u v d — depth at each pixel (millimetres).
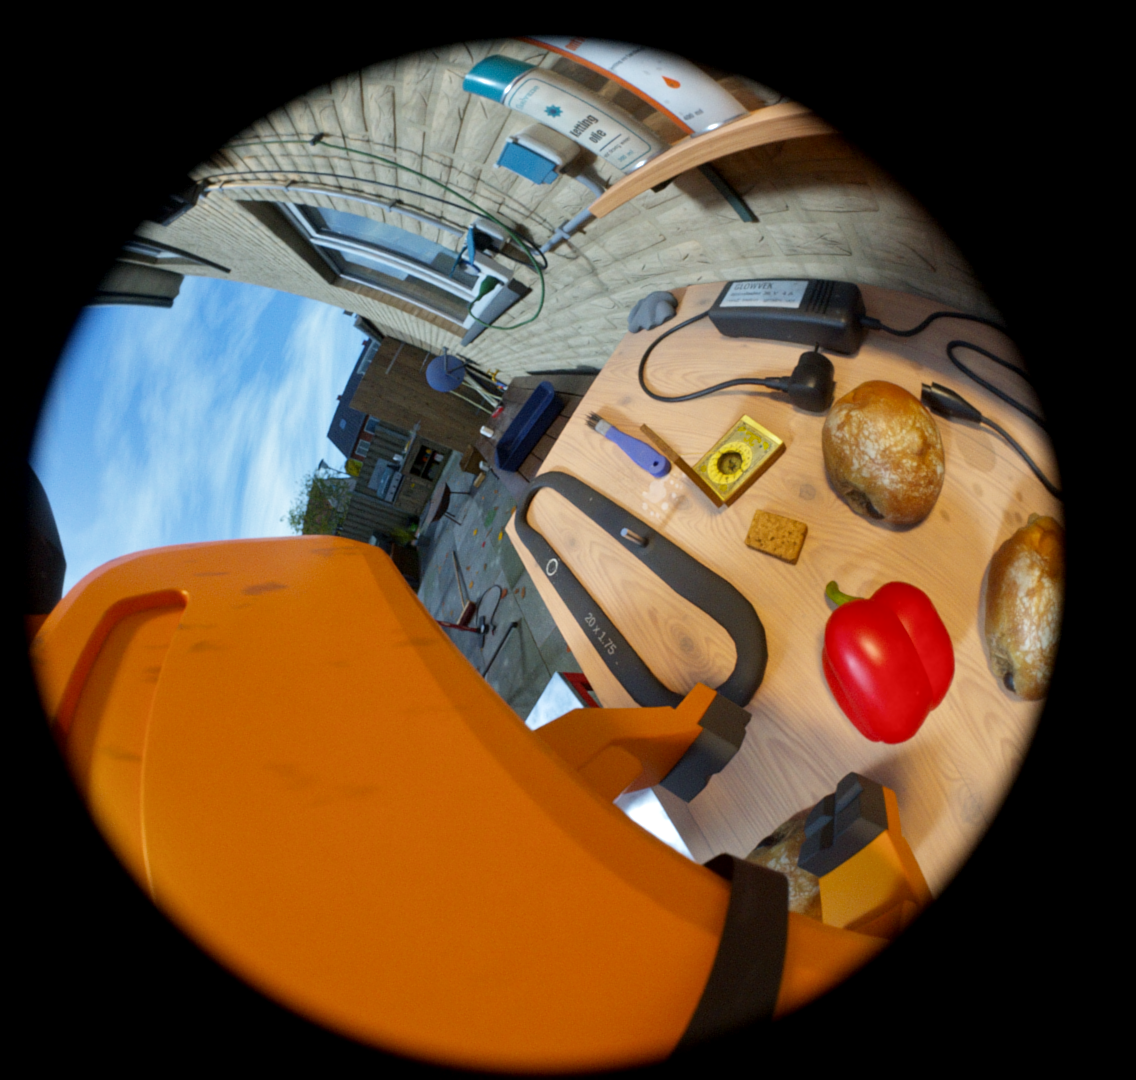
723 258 230
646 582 277
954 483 58
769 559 185
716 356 262
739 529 212
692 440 272
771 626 170
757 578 189
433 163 169
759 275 216
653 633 253
